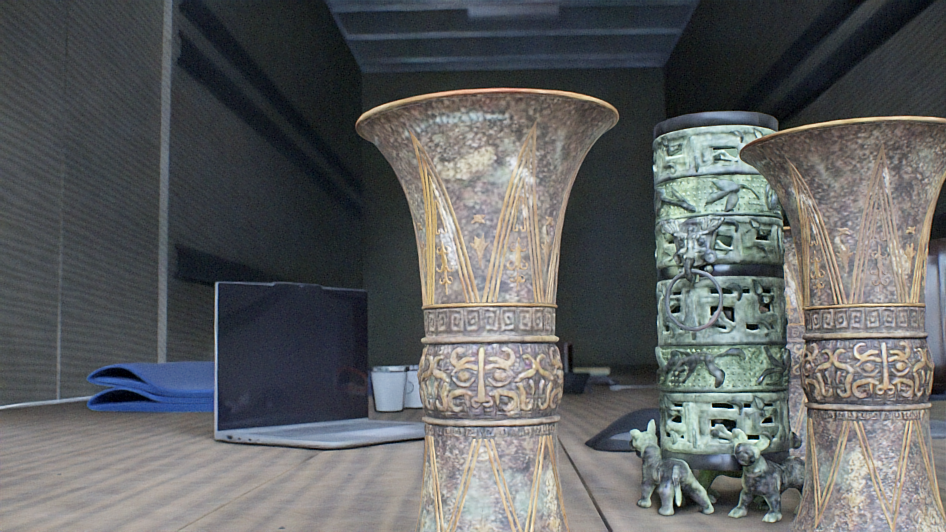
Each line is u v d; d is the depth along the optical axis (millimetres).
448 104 498
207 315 3798
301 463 1128
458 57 7812
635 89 7986
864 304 592
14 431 1587
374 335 7903
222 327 1389
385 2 6559
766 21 4818
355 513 766
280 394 1468
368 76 8071
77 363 2689
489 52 7705
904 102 3153
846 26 3680
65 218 2628
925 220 600
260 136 4663
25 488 912
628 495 843
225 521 733
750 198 737
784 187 626
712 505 781
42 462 1138
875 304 590
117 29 2996
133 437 1469
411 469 1049
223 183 4039
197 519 748
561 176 535
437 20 6936
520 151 513
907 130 568
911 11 3056
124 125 3049
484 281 519
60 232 2607
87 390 2751
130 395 2311
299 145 5551
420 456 1178
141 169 3191
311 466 1084
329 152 6429
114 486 927
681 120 753
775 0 4647
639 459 1115
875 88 3403
